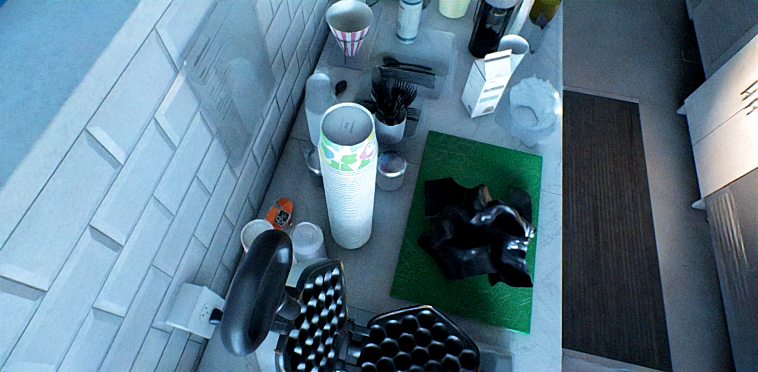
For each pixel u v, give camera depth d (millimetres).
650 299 1799
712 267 1880
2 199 322
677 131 2243
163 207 586
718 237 1807
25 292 387
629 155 2156
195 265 717
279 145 1033
